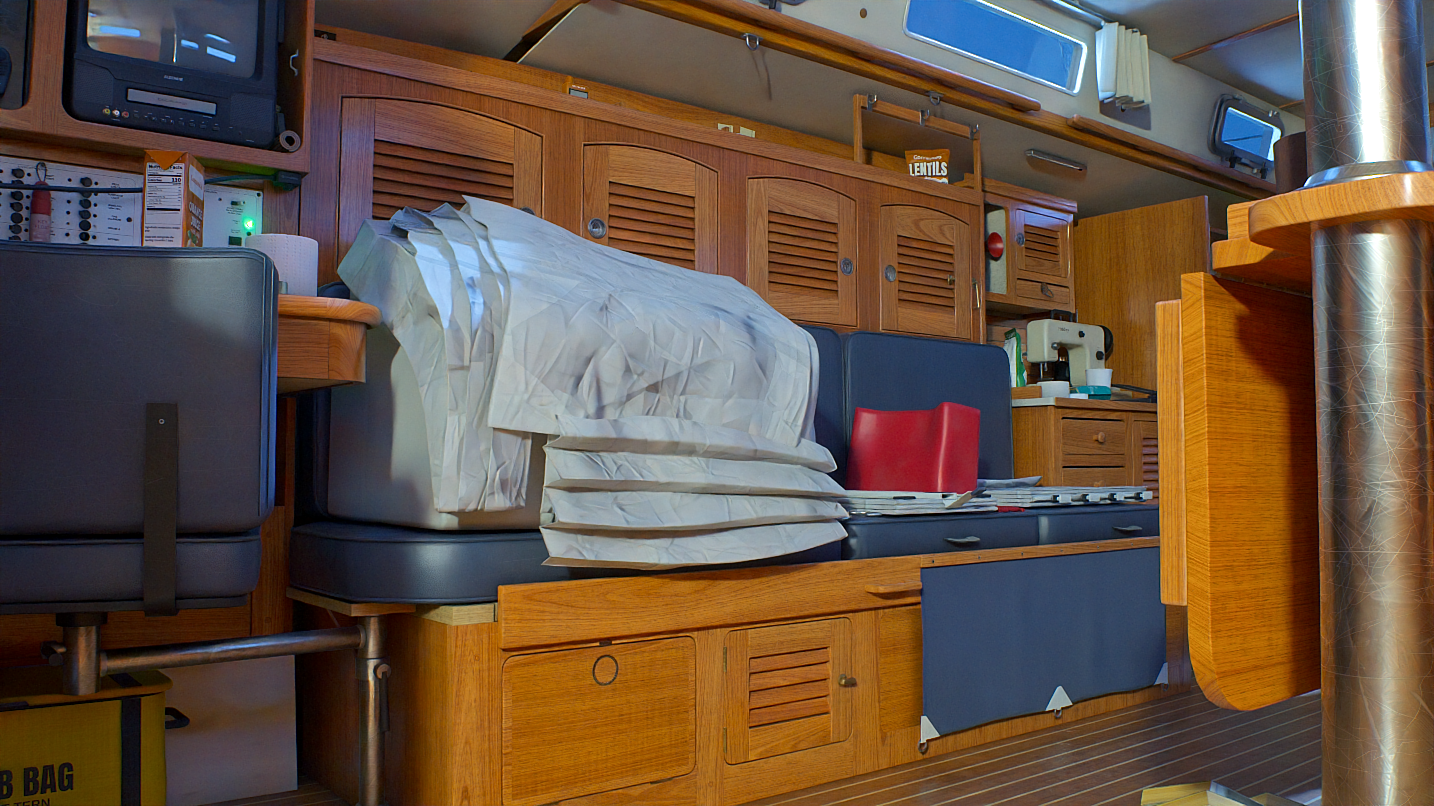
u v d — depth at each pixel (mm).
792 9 2703
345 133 2097
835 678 1970
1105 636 2454
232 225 1962
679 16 2514
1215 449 894
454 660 1527
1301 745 2158
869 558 2017
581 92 2631
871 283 2965
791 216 2811
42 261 1167
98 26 1821
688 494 1706
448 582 1540
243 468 1257
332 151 2080
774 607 1863
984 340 3244
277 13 1994
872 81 2940
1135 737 2250
